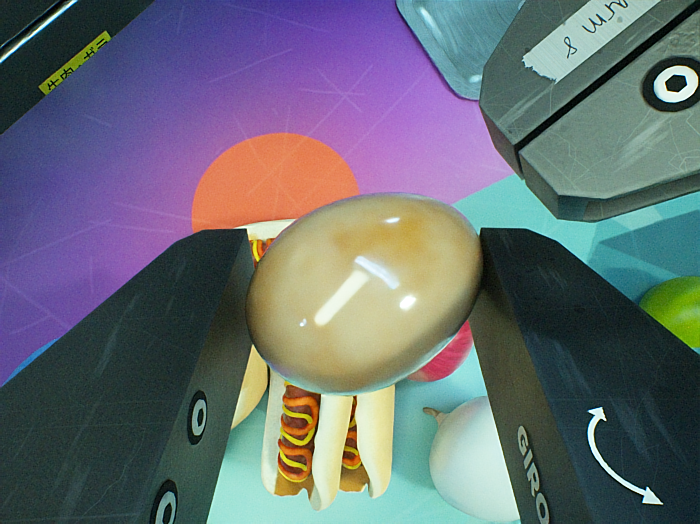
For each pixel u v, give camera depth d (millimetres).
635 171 69
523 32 77
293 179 445
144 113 477
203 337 75
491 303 91
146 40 508
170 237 430
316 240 83
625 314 77
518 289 83
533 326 75
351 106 469
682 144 67
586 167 72
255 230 387
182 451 65
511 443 79
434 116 461
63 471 58
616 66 72
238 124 468
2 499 55
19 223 442
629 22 70
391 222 83
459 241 87
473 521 345
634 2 70
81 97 487
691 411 62
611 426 60
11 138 474
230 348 89
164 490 59
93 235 435
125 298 84
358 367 81
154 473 57
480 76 472
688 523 51
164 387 67
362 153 451
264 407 378
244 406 248
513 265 89
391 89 473
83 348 74
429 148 449
